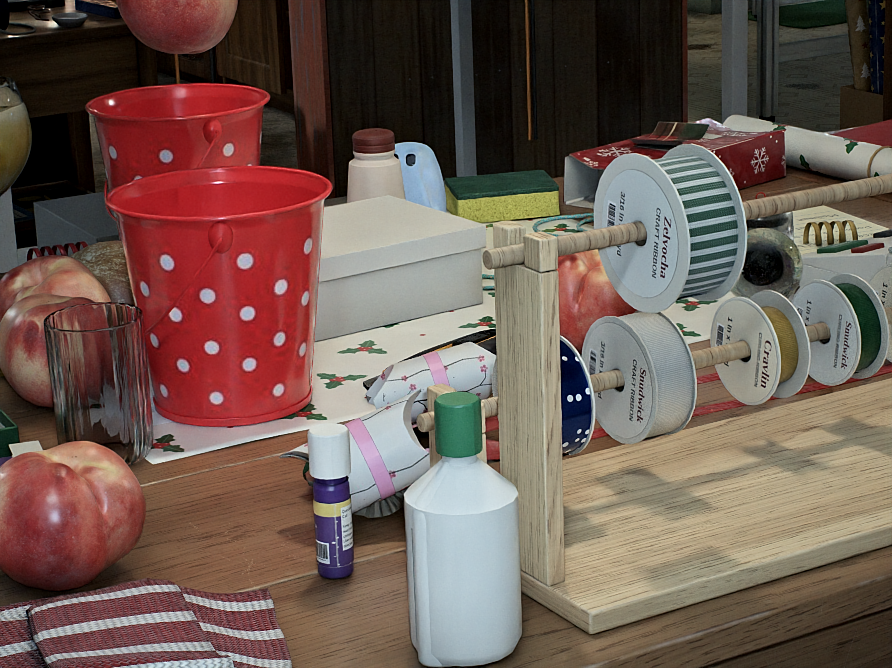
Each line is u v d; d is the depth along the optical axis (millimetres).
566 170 2078
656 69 5081
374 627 1157
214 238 1417
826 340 1376
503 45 4954
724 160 2088
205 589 1215
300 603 1192
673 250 1147
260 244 1436
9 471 1195
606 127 5084
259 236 1433
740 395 1350
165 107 1905
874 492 1284
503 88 4982
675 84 5106
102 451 1224
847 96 4389
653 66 5077
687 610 1164
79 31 4275
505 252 1124
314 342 1671
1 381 1604
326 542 1213
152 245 1441
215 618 1154
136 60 4376
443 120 4961
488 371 1430
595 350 1307
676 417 1279
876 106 4318
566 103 5038
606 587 1163
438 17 4890
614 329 1284
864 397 1453
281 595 1203
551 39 4984
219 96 1900
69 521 1177
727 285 1176
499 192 2015
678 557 1199
